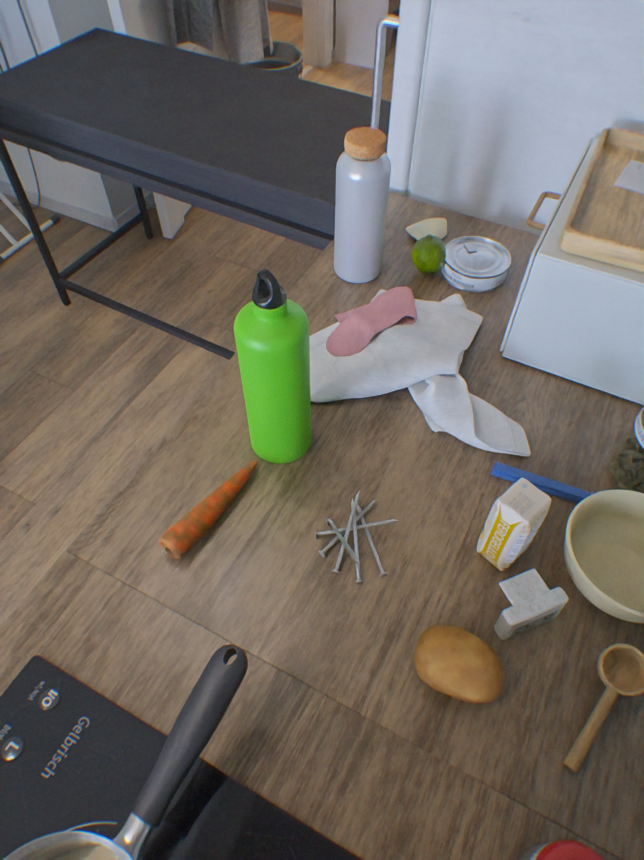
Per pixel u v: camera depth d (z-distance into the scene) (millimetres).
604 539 636
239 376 793
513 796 502
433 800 500
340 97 1604
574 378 781
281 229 1418
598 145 774
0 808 491
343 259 882
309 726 534
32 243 2464
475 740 528
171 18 2008
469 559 633
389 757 519
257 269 2365
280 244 2466
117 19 1854
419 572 624
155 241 2476
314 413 755
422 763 517
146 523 658
